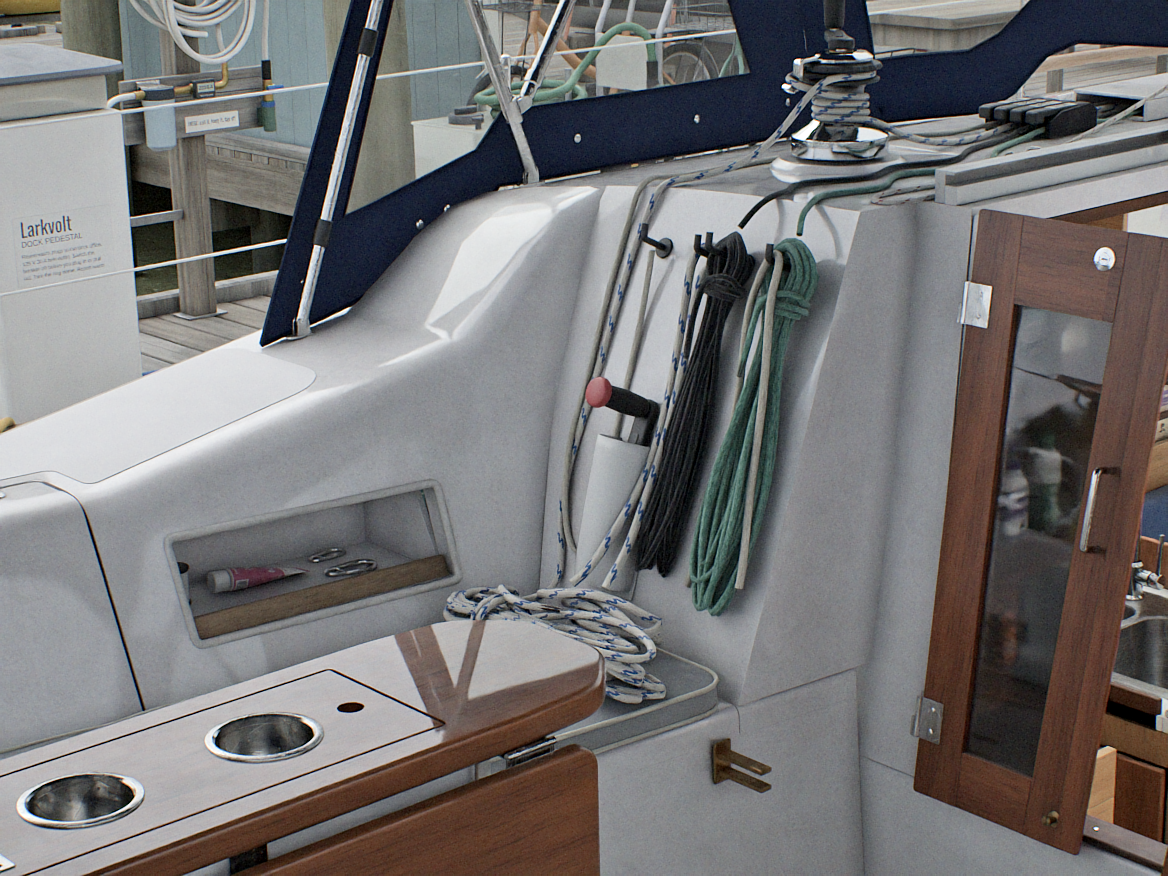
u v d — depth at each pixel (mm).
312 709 2185
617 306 3536
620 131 4078
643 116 4107
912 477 3342
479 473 3540
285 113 10566
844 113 3624
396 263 3800
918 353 3336
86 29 11116
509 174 3926
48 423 3521
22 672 3111
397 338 3606
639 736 3131
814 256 3279
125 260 4657
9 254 4479
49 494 3227
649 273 3482
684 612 3345
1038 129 3875
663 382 3442
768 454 3224
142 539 3243
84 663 3161
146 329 7275
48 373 4590
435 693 2217
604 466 3391
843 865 3425
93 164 4563
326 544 3632
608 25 12486
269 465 3357
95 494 3239
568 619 3404
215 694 2226
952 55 4267
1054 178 3421
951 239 3294
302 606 3364
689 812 3223
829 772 3378
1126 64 13112
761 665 3259
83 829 1945
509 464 3569
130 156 11508
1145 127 3966
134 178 11523
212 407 3465
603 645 3153
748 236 3383
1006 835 3218
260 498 3343
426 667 2282
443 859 2088
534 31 9703
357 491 3425
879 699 3384
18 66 4429
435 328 3607
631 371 3490
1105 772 3936
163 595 3243
